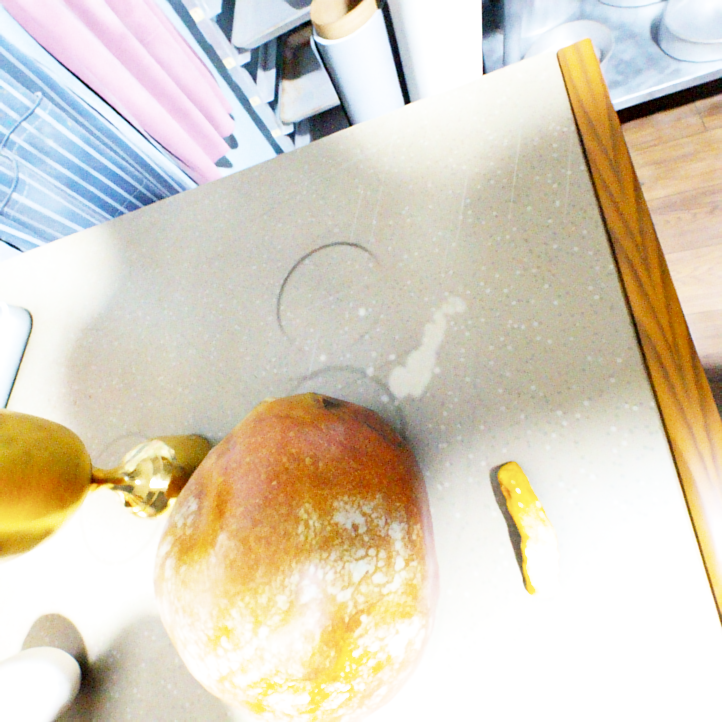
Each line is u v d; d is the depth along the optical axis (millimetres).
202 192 232
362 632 84
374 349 155
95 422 209
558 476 118
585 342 126
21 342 254
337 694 82
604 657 102
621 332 123
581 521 112
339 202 186
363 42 287
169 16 690
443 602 120
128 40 525
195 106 680
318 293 175
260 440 103
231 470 100
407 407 143
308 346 169
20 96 379
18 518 94
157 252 233
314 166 201
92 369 224
